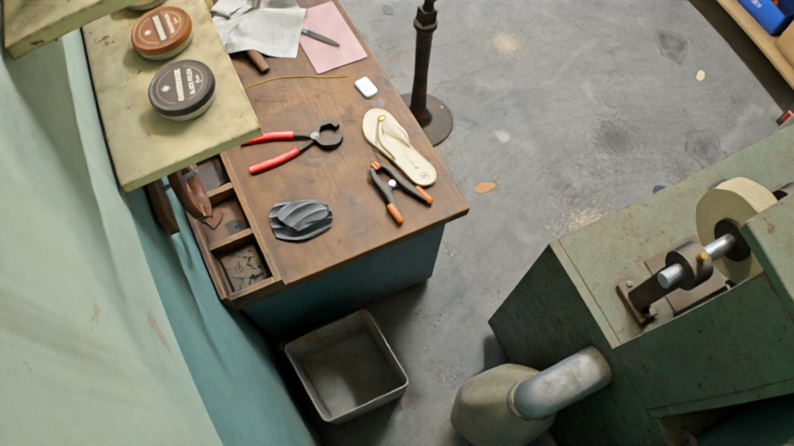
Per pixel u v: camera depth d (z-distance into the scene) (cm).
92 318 43.8
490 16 234.3
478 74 222.4
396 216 129.8
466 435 145.0
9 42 42.5
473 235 197.6
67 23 44.2
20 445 23.9
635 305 105.0
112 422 37.4
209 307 102.0
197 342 79.0
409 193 133.7
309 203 128.4
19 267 33.8
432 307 188.0
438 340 184.1
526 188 204.7
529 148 210.7
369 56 148.8
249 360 117.3
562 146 211.6
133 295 58.9
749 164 120.3
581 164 209.1
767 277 57.4
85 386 36.1
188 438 52.8
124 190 72.3
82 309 42.5
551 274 117.1
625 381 104.2
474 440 140.1
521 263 194.4
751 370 65.6
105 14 45.8
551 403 106.9
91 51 79.6
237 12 150.4
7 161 38.0
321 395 173.1
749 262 86.4
